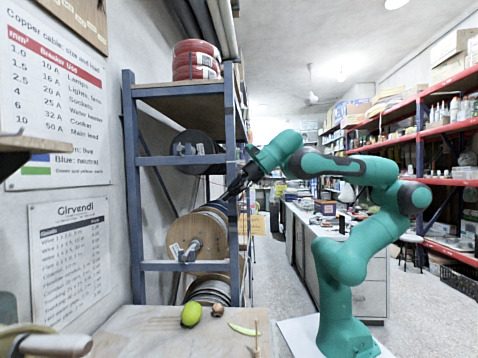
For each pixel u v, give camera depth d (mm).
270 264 2932
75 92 595
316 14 2716
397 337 1583
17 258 445
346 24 2917
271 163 655
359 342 680
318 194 6923
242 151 3189
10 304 345
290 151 669
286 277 2550
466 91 2538
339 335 669
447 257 2431
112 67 758
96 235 659
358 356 675
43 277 494
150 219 996
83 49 632
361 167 621
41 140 298
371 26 2972
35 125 485
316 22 2861
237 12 1816
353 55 3698
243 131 1429
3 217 423
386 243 674
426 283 2323
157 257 1054
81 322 600
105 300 694
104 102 708
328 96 5649
